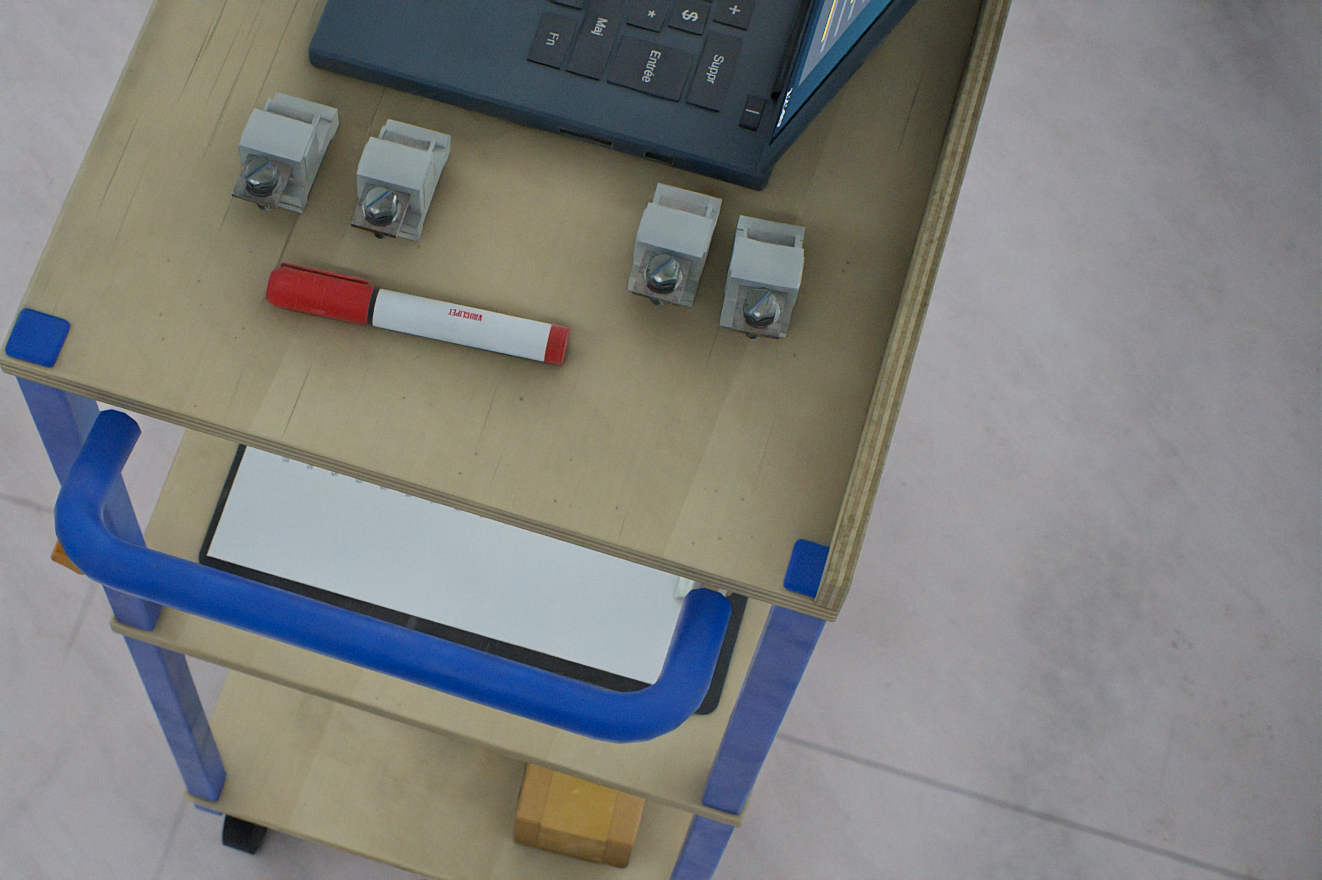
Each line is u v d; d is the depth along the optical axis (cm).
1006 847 187.3
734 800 130.8
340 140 107.6
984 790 189.0
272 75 108.8
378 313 102.8
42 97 212.0
